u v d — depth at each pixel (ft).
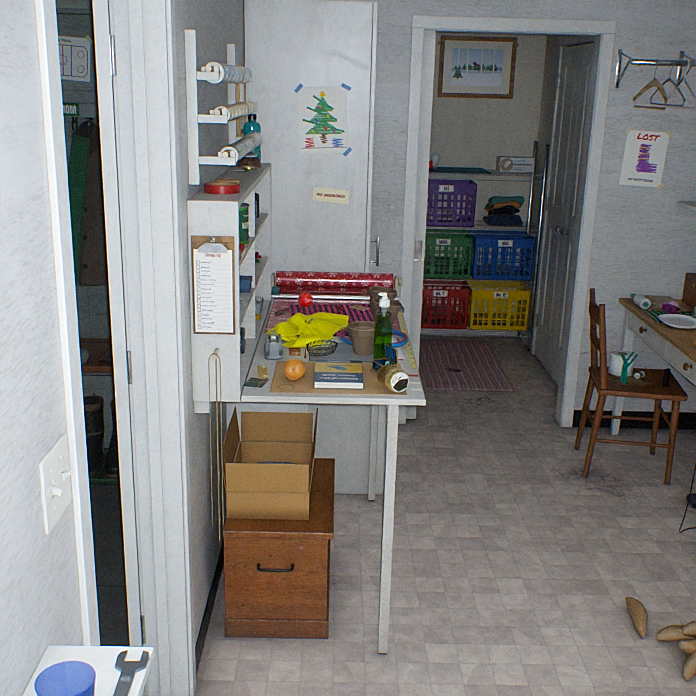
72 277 4.293
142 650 4.127
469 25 13.530
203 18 8.416
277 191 12.488
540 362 19.193
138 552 7.986
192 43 7.417
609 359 15.218
